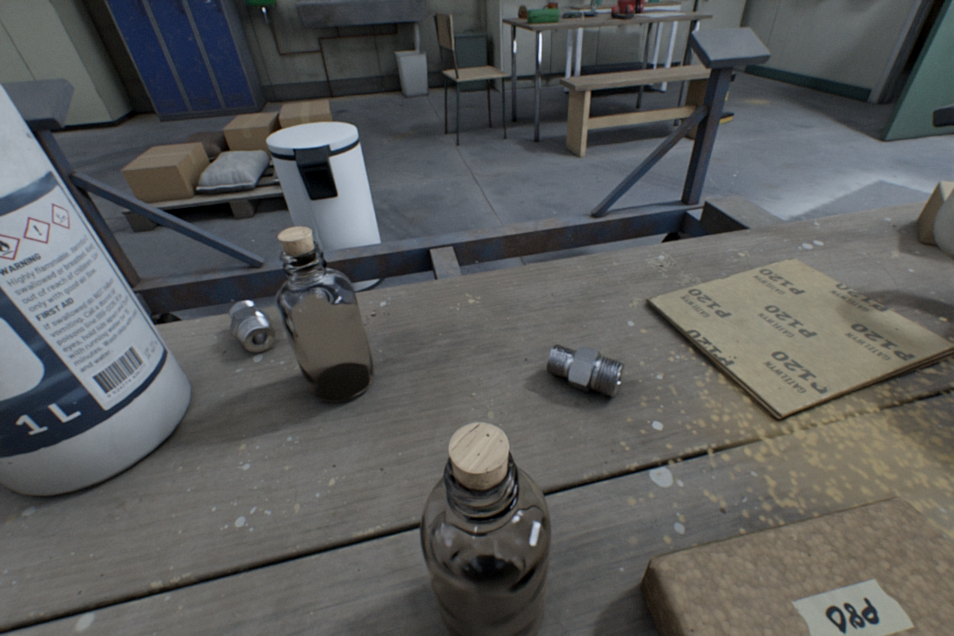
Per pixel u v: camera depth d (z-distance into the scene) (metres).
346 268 1.506
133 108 4.470
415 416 0.248
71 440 0.202
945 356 0.266
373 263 1.519
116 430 0.214
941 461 0.213
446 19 2.828
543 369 0.274
